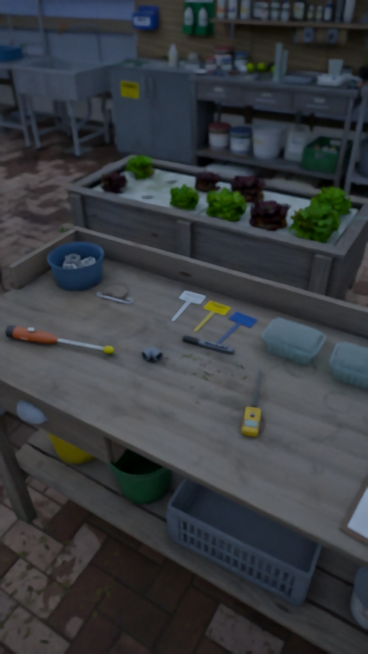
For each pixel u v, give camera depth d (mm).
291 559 1334
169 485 1520
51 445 1673
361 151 3754
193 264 1400
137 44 4671
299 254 2053
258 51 4137
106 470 1588
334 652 1164
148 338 1248
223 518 1435
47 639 1445
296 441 976
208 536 1391
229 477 911
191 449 964
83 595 1543
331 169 3852
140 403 1066
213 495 1497
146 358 1178
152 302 1378
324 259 1972
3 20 5403
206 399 1072
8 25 5404
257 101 3836
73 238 1584
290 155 4106
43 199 4109
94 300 1391
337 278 2024
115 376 1136
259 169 4441
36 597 1540
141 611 1503
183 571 1598
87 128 5655
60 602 1531
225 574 1314
